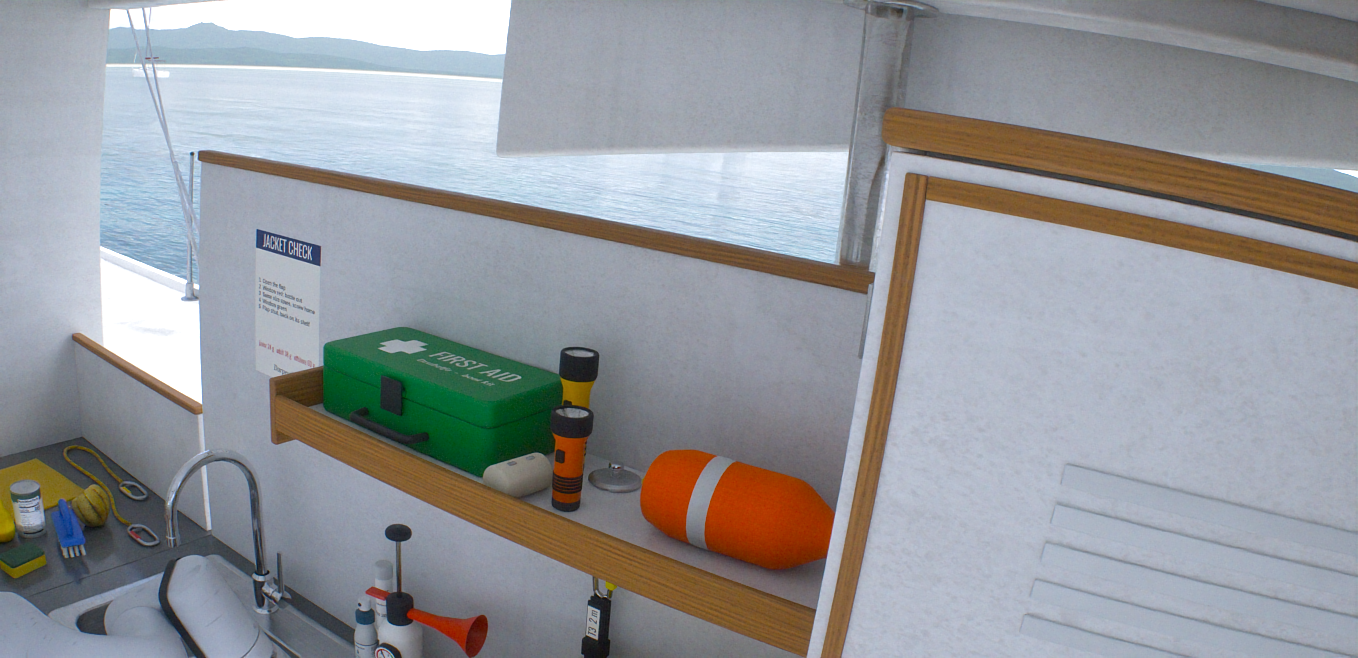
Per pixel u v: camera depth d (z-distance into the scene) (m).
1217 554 0.402
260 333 1.635
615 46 1.376
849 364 1.061
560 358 1.160
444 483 1.077
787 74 1.245
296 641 1.545
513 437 1.166
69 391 2.156
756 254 1.092
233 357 1.698
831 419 1.081
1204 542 0.405
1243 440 0.392
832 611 0.516
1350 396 0.361
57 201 2.031
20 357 2.005
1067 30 1.047
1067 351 0.435
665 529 1.018
